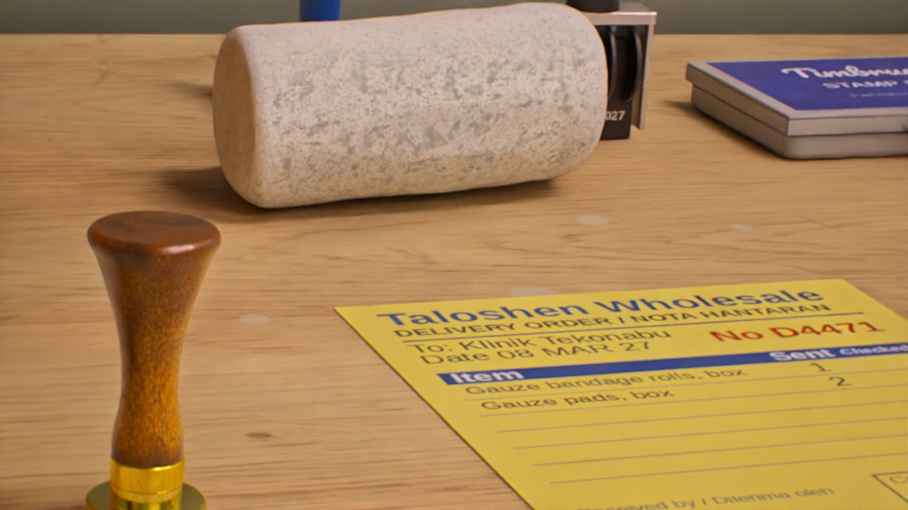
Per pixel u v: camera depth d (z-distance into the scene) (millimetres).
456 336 680
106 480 576
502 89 779
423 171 779
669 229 786
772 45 1036
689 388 654
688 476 598
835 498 591
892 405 651
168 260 524
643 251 763
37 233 743
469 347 673
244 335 672
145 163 819
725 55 1014
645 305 714
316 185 767
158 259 524
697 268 751
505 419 625
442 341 676
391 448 605
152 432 541
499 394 641
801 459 612
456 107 774
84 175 802
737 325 703
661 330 695
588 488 587
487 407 632
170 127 862
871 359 683
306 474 587
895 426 637
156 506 546
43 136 841
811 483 599
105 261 529
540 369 660
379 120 764
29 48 954
